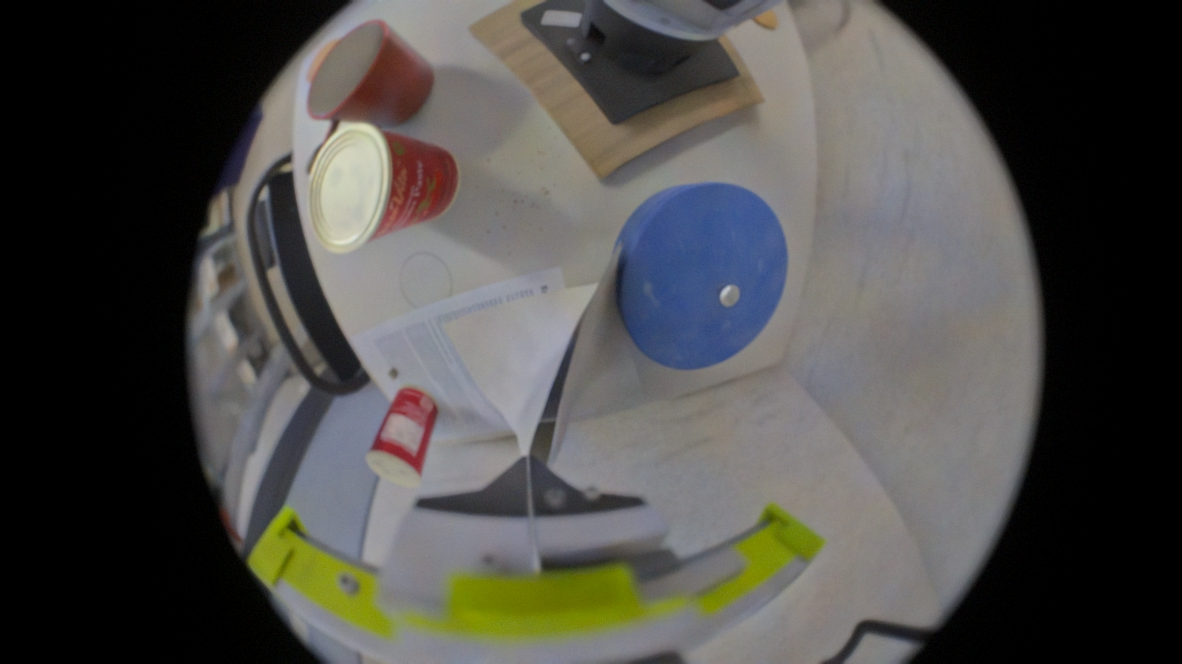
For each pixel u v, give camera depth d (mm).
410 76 58
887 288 174
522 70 102
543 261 218
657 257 181
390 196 75
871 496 176
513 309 235
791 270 286
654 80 117
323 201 53
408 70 52
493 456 343
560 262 223
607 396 333
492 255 202
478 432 322
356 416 616
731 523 227
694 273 194
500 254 204
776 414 343
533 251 210
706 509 250
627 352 298
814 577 133
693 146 180
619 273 194
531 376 265
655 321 213
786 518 64
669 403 401
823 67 94
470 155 146
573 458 336
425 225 167
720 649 101
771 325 336
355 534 258
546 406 320
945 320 93
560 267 224
